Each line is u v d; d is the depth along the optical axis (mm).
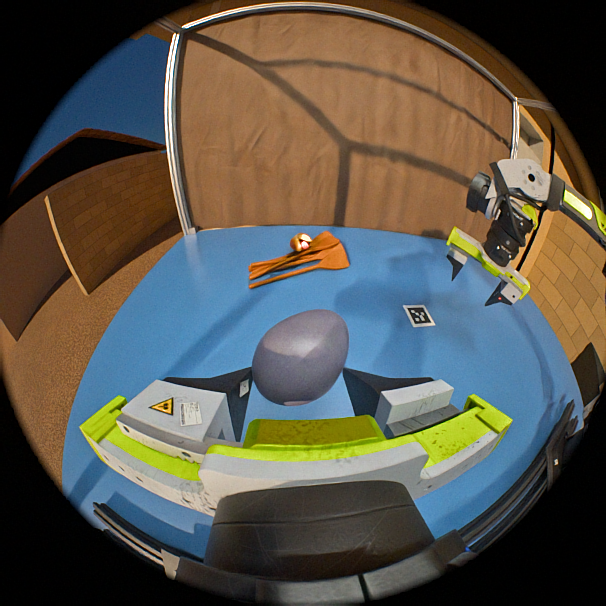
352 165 520
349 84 313
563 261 523
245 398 97
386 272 452
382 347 287
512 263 1074
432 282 430
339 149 485
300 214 645
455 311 348
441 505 80
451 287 418
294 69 278
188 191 544
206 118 371
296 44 195
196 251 524
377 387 78
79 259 1383
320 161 516
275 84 316
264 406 215
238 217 643
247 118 396
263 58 234
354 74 281
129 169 1999
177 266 461
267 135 450
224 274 429
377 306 359
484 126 283
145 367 230
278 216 649
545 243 775
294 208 635
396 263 490
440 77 198
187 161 468
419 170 504
